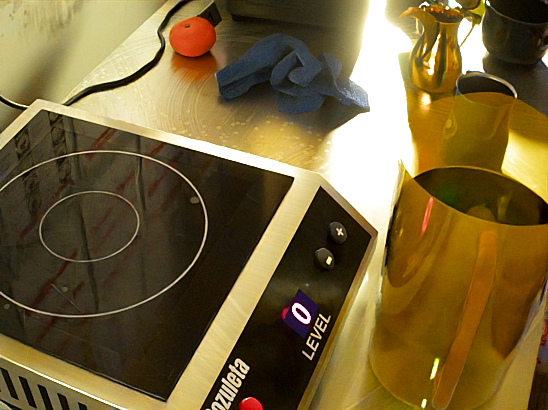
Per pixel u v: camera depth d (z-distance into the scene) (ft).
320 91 3.476
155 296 2.153
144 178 2.532
